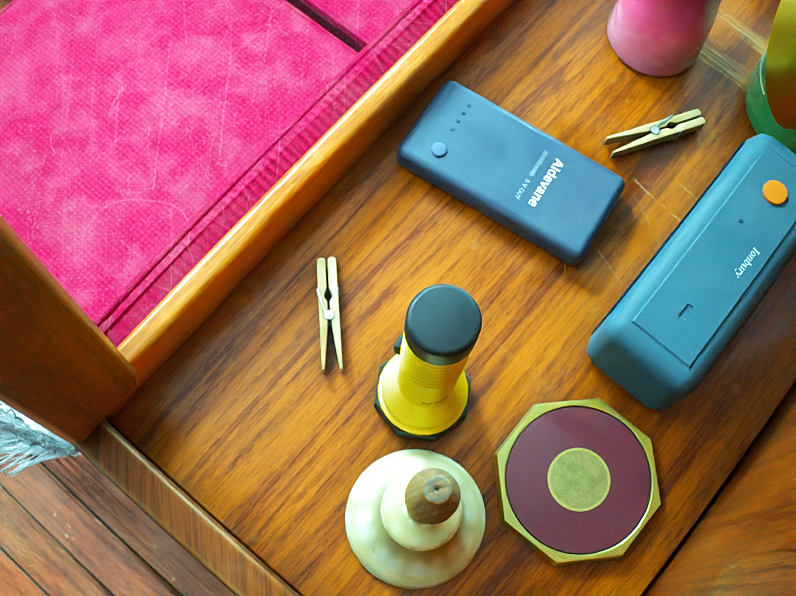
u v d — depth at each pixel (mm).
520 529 564
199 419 587
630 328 541
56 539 1572
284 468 580
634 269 623
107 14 1347
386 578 556
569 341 607
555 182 616
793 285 622
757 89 637
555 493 572
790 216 563
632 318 542
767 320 615
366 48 699
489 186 614
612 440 581
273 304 610
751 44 677
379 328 607
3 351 383
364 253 621
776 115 346
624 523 567
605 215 613
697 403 597
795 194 567
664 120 641
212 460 580
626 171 643
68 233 1251
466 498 560
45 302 386
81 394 482
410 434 576
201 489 575
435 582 556
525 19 677
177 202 1267
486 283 617
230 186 663
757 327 613
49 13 1354
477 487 577
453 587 562
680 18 604
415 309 443
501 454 577
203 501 573
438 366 459
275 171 670
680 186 641
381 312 610
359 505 563
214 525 525
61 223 1254
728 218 561
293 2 1414
